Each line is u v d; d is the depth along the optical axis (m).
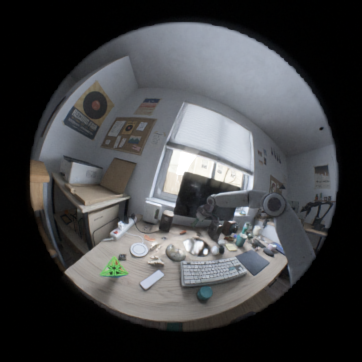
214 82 0.608
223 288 0.102
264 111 0.656
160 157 0.737
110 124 0.688
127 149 0.691
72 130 0.233
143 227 0.472
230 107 0.947
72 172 0.230
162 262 0.221
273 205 0.113
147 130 0.732
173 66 0.449
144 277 0.130
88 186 0.367
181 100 0.837
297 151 0.729
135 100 0.759
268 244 0.317
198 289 0.113
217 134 0.886
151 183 0.707
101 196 0.360
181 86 0.792
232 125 0.945
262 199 0.149
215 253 0.319
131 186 0.679
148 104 0.772
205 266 0.222
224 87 0.634
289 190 0.995
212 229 0.547
